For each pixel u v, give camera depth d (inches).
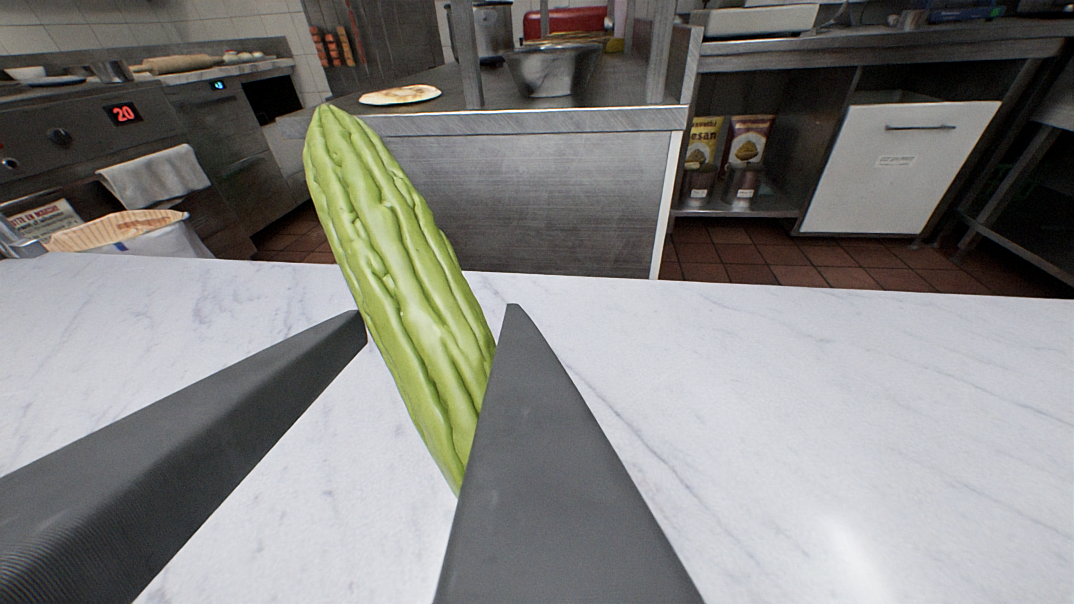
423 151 25.19
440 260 4.80
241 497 11.91
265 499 11.82
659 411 13.61
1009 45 52.40
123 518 2.18
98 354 17.87
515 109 22.86
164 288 22.36
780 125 80.67
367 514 11.28
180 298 21.39
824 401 13.56
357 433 13.57
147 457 2.42
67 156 49.91
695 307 18.21
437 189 26.73
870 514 10.52
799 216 71.64
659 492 11.32
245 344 17.86
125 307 20.96
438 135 24.27
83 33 76.02
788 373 14.67
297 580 10.02
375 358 16.61
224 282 22.53
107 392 15.86
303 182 97.14
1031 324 16.06
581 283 20.37
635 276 28.72
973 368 14.37
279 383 3.47
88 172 52.38
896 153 62.48
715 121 78.89
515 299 19.54
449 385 4.15
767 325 16.91
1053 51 52.12
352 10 83.45
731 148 80.57
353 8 83.19
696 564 9.81
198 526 2.64
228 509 11.63
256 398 3.20
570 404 2.74
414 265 4.55
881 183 65.57
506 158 24.66
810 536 10.17
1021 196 69.80
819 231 72.27
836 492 11.04
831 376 14.44
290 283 22.03
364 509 11.40
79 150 51.03
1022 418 12.60
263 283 22.19
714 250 76.86
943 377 14.11
